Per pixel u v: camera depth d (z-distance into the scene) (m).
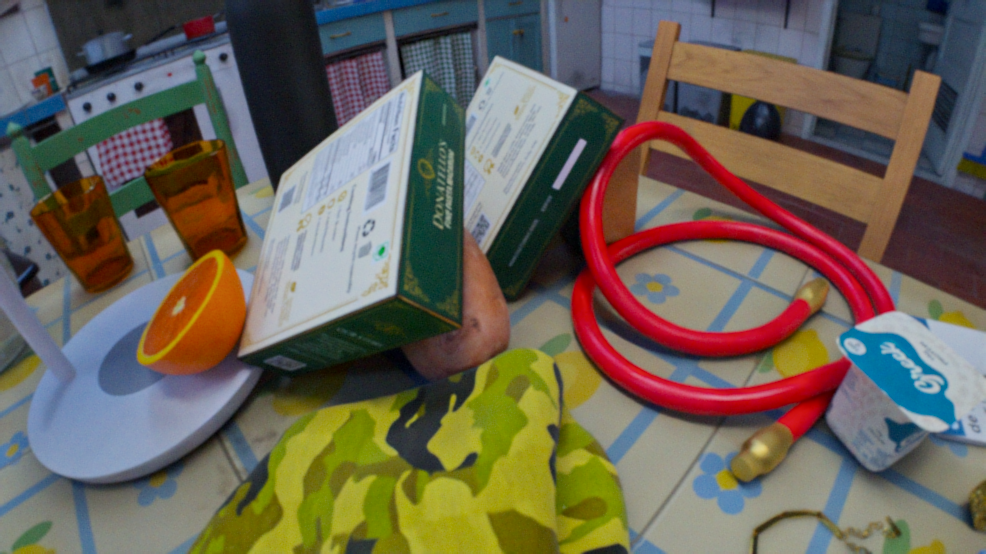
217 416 0.213
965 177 1.843
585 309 0.263
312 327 0.188
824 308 0.260
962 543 0.129
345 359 0.221
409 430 0.184
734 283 0.290
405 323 0.182
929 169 2.129
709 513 0.170
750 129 2.246
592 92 3.412
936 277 1.347
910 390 0.143
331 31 1.919
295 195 0.257
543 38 2.907
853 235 1.616
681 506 0.175
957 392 0.137
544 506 0.136
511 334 0.271
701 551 0.157
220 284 0.209
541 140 0.246
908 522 0.144
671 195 0.394
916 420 0.131
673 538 0.164
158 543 0.167
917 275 1.370
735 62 0.603
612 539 0.154
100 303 0.331
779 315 0.242
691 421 0.209
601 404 0.224
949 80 1.988
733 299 0.277
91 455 0.186
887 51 3.112
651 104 0.715
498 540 0.124
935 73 2.258
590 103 0.234
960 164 1.805
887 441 0.152
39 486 0.185
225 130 0.731
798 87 0.545
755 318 0.261
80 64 1.582
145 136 1.473
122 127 0.619
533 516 0.131
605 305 0.284
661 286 0.294
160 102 0.647
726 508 0.170
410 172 0.189
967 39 1.735
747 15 2.399
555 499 0.169
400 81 2.311
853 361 0.161
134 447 0.192
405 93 0.222
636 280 0.301
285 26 0.292
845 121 0.507
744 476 0.173
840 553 0.143
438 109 0.223
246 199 0.467
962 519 0.137
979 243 1.491
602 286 0.253
